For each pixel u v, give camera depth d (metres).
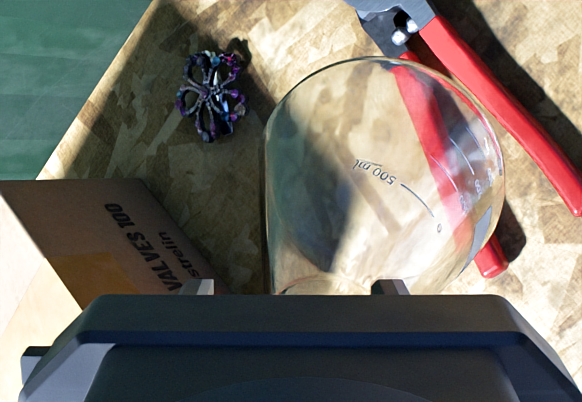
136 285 0.644
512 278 0.535
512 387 0.173
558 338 0.516
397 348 0.190
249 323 0.201
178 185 0.726
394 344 0.190
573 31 0.499
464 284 0.559
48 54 0.938
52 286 0.617
